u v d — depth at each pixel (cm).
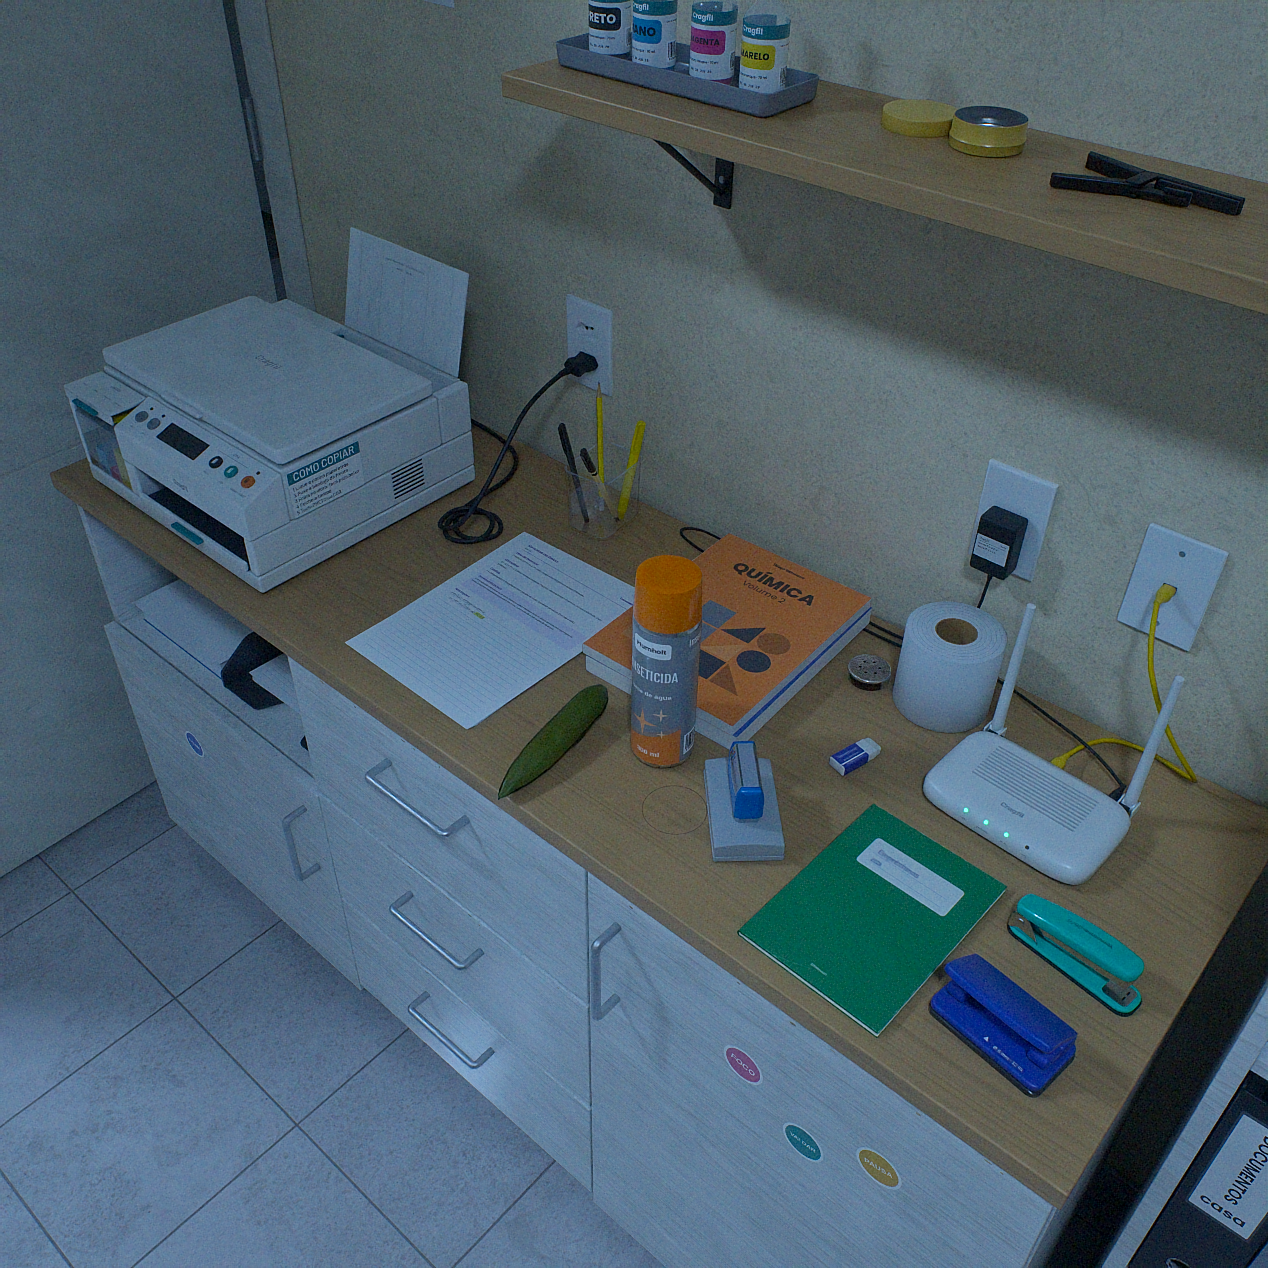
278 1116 173.0
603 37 115.7
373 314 162.5
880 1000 101.0
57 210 165.0
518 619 141.1
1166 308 104.1
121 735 212.1
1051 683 131.6
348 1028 184.2
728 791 117.1
